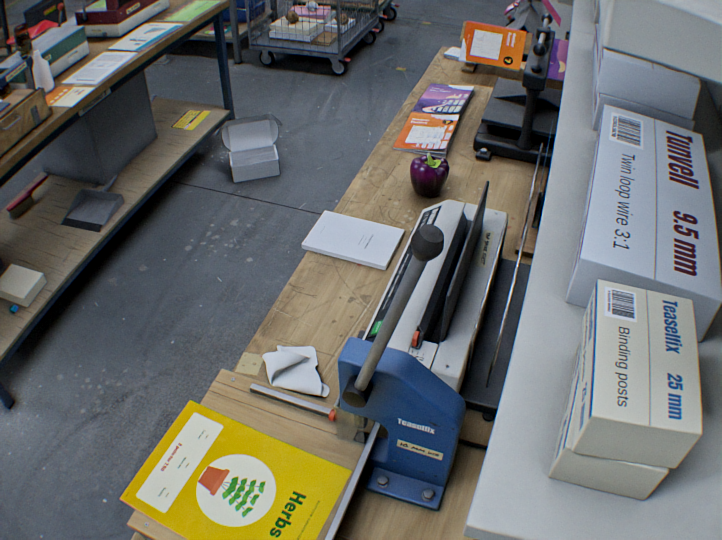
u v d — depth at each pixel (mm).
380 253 1295
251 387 972
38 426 1939
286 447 902
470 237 993
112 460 1863
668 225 511
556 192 638
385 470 920
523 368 465
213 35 4042
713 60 137
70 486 1770
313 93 3755
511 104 1643
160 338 2273
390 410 799
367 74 3961
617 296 397
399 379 745
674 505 363
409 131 1682
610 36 148
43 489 1746
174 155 2839
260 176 3052
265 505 828
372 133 3375
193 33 2632
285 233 2733
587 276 487
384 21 4754
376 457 912
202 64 4173
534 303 516
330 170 3102
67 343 2242
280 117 3528
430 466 864
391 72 3985
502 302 1162
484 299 972
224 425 930
